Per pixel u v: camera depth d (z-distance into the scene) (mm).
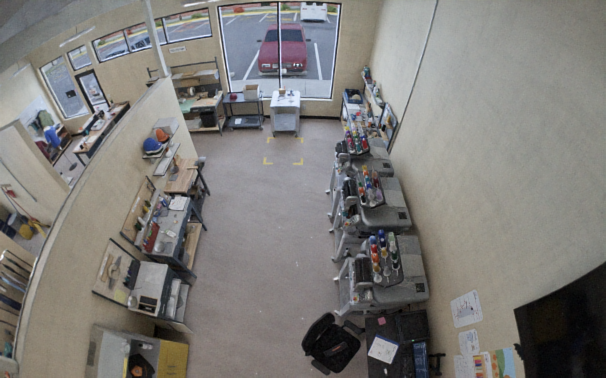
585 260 591
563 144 767
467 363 1363
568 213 745
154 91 2594
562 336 555
